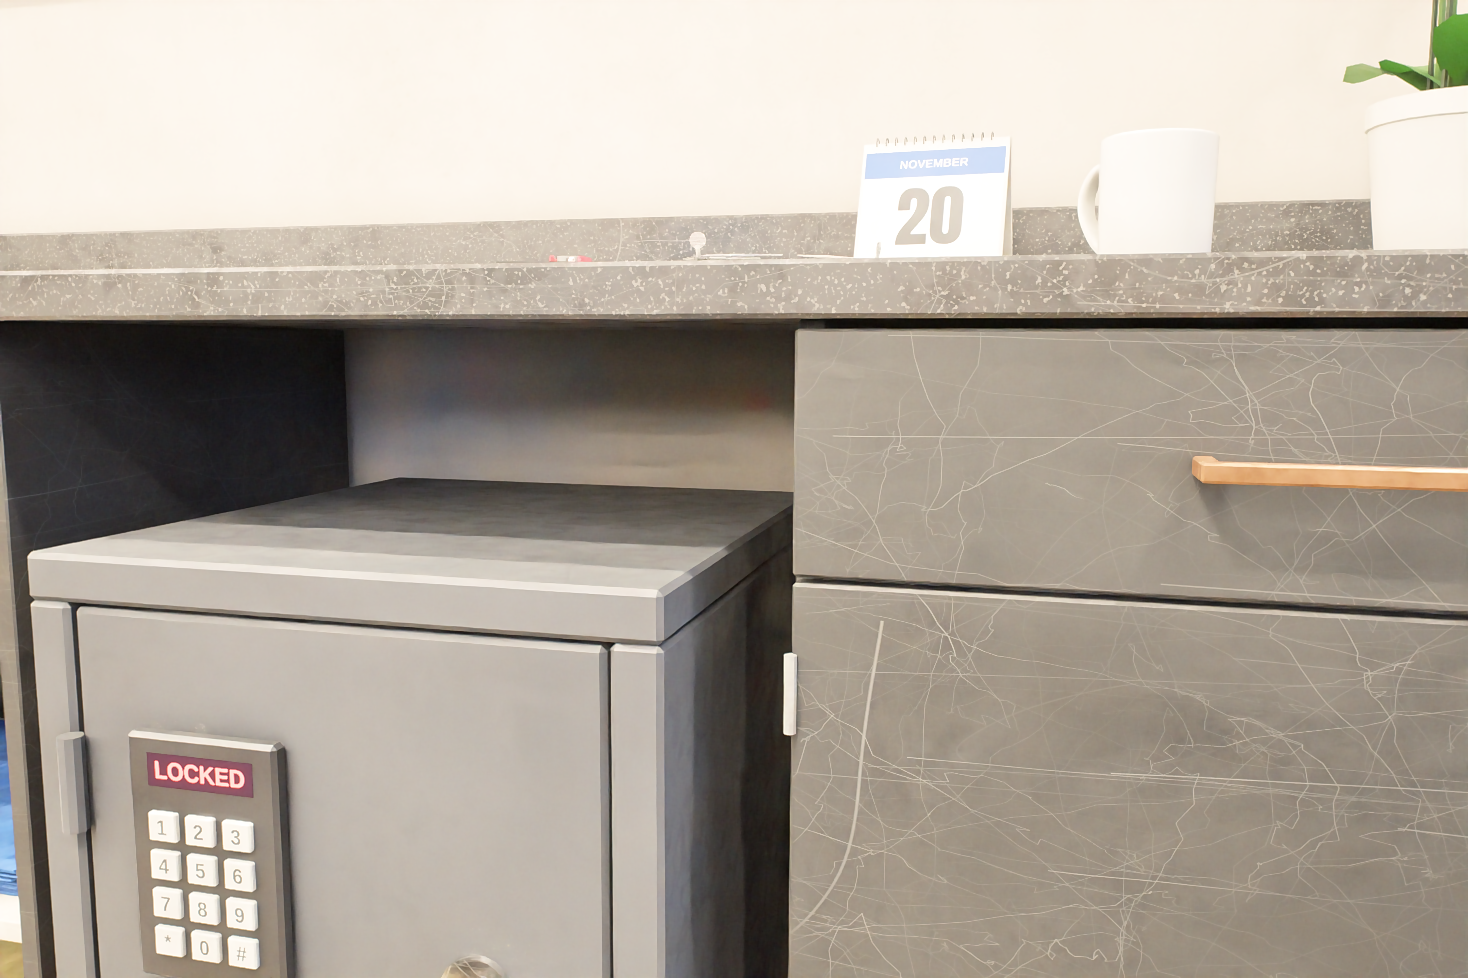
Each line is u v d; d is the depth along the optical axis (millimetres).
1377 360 614
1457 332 603
